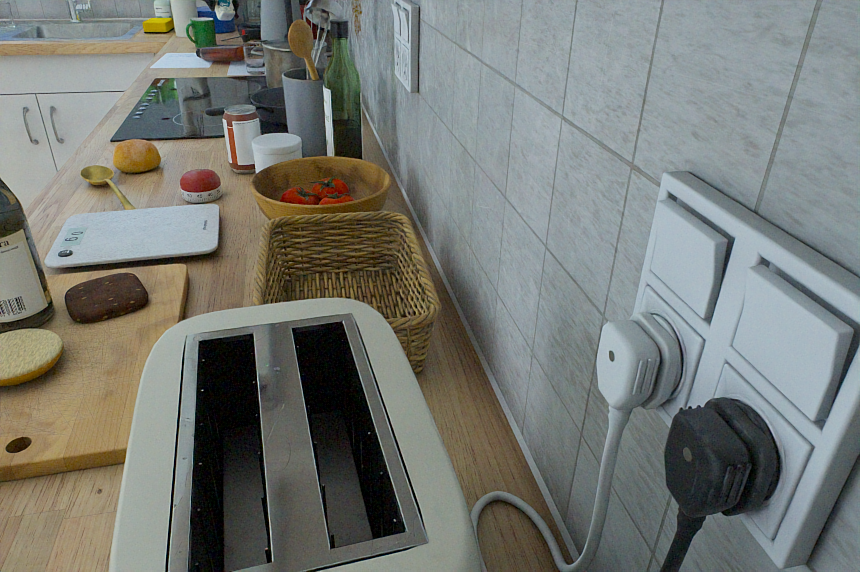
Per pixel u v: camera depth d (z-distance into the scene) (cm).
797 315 21.7
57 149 251.2
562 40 42.6
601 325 40.5
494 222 60.9
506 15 52.8
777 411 23.9
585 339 43.0
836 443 21.3
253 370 39.4
